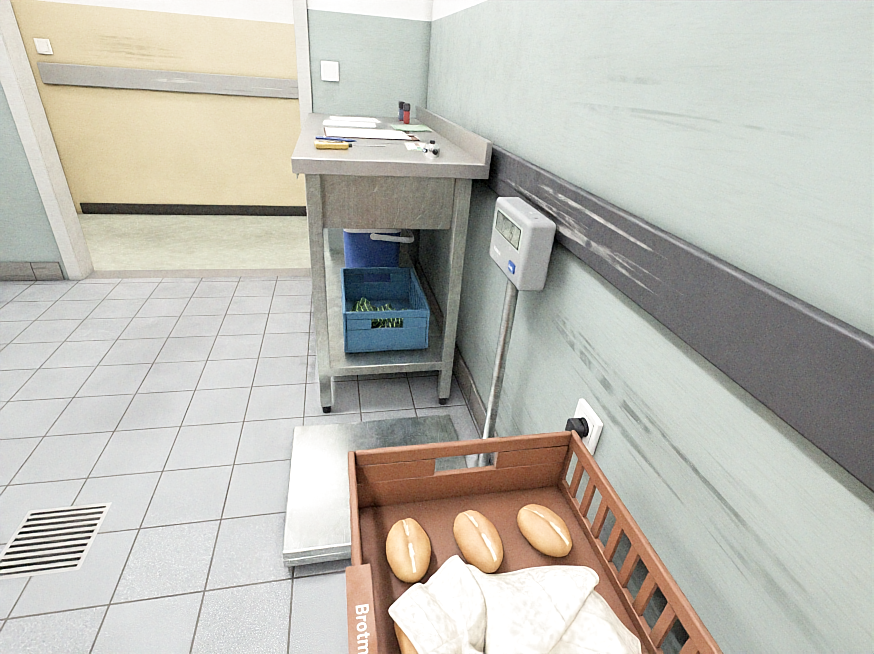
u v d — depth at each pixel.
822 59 0.459
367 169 1.234
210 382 1.758
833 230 0.456
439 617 0.600
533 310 1.168
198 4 2.913
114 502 1.268
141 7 2.864
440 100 2.060
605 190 0.838
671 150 0.671
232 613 1.039
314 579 1.121
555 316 1.051
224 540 1.194
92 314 2.133
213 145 3.322
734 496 0.585
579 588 0.625
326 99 2.253
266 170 3.476
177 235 3.111
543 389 1.128
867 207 0.426
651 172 0.715
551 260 1.059
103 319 2.102
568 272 0.984
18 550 1.130
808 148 0.477
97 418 1.547
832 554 0.469
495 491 0.844
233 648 0.978
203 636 0.994
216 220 3.444
